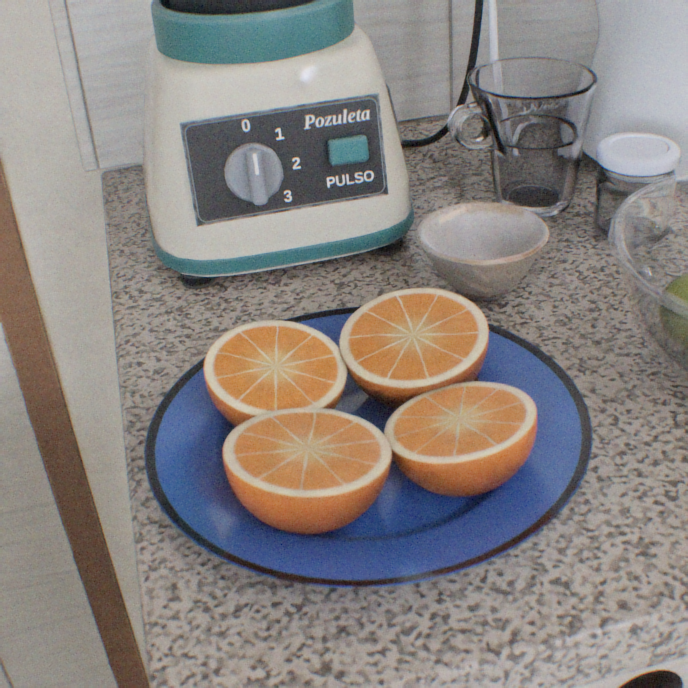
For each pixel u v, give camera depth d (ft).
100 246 2.726
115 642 3.553
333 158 1.890
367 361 1.572
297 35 1.835
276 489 1.295
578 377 1.699
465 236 1.977
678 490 1.449
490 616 1.278
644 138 2.051
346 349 1.601
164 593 1.346
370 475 1.329
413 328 1.615
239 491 1.333
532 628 1.256
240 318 1.930
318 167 1.920
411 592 1.321
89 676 3.742
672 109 2.169
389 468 1.379
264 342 1.606
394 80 2.656
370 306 1.670
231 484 1.354
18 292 2.718
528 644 1.235
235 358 1.574
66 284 2.762
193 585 1.356
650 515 1.410
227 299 1.994
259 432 1.419
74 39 2.392
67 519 3.192
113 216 2.358
